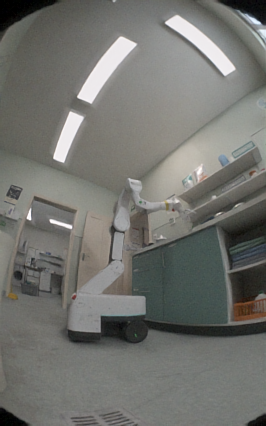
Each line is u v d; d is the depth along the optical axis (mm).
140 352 625
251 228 1105
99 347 664
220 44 630
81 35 621
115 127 2218
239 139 1448
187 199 1907
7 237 261
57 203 2721
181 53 975
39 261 5363
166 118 2048
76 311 750
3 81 782
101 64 1139
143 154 2775
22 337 470
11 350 276
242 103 1395
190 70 1217
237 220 962
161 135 2366
